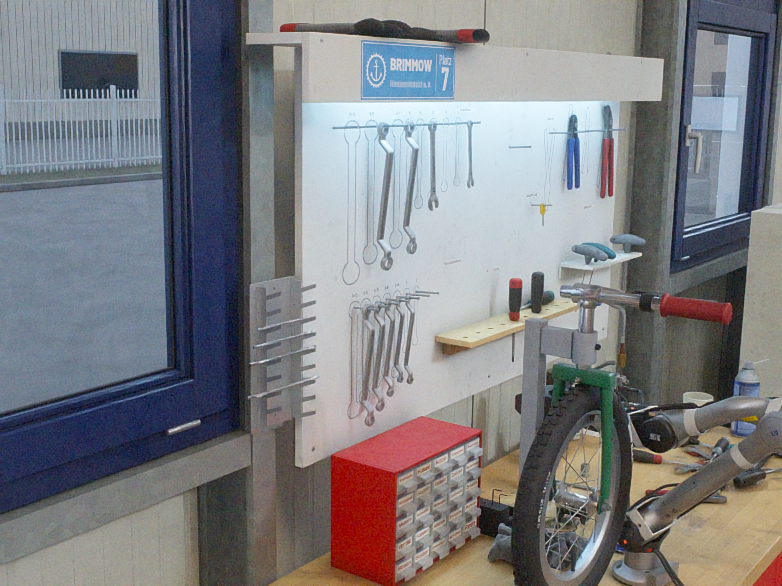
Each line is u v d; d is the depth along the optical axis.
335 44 1.680
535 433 1.766
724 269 3.885
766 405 1.770
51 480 1.549
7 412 1.488
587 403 1.689
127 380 1.661
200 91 1.669
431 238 2.192
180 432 1.752
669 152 3.298
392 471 1.884
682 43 3.265
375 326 2.069
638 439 1.907
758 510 2.307
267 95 1.784
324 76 1.668
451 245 2.259
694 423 1.842
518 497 1.598
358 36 1.725
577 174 2.664
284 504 2.181
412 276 2.152
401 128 2.056
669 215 3.356
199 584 2.010
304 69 1.642
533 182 2.522
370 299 2.044
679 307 1.582
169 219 1.693
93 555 1.781
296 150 1.834
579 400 1.675
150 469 1.680
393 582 1.920
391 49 1.801
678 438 1.871
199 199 1.697
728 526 2.220
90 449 1.580
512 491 2.397
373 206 2.013
